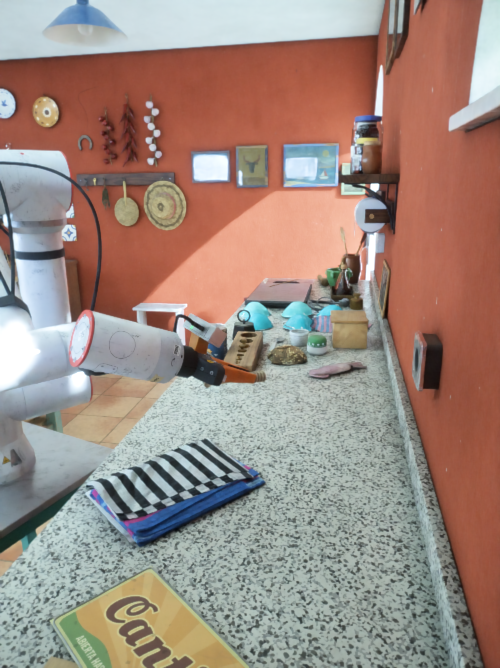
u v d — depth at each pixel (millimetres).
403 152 1486
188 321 744
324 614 638
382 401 1255
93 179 3995
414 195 1198
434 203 915
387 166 2080
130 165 3964
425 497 778
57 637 611
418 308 1060
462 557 613
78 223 4183
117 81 3800
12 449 1023
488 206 561
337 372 1428
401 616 633
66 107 3927
